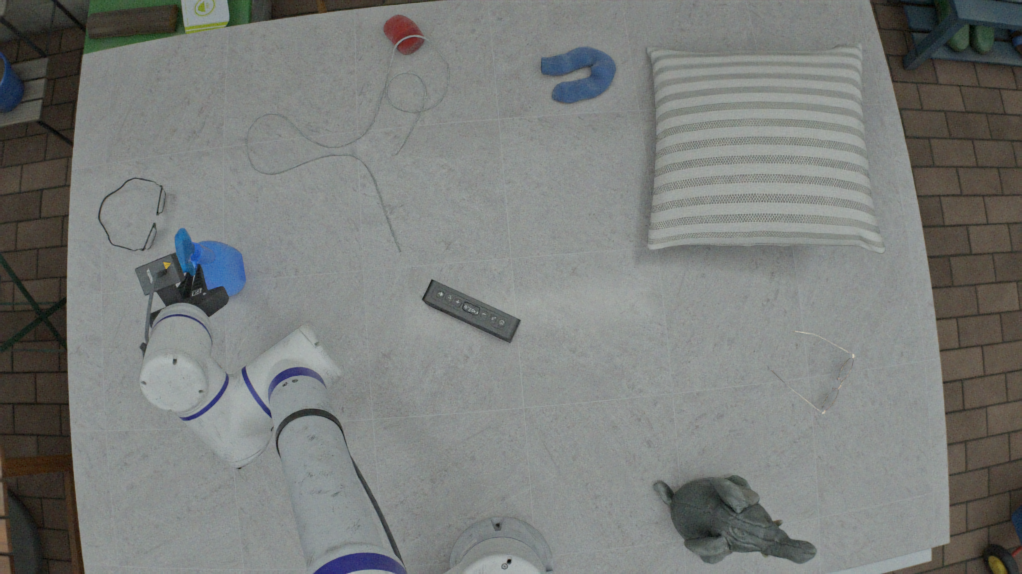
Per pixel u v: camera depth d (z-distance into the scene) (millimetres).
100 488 1443
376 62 1585
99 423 1465
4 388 2200
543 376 1483
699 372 1484
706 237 1397
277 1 2403
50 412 2189
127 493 1443
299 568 1423
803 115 1342
